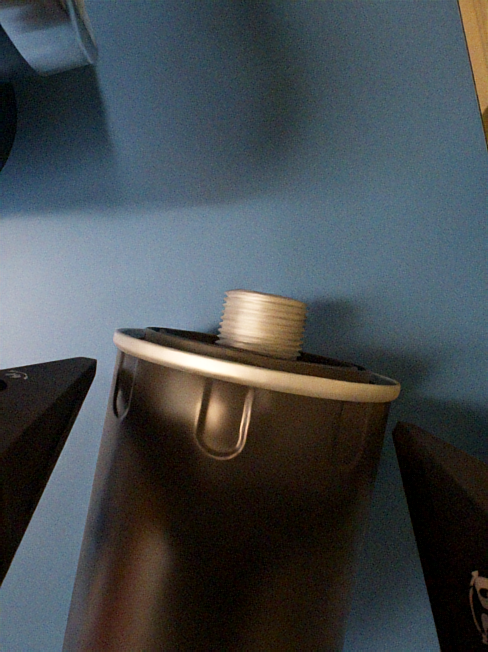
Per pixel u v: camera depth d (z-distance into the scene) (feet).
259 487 0.293
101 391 0.532
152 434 0.310
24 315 0.524
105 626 0.318
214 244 0.541
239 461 0.292
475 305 0.569
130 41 0.530
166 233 0.536
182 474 0.298
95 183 0.528
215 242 0.541
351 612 0.561
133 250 0.533
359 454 0.326
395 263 0.560
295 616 0.307
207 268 0.541
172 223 0.536
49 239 0.525
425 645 0.569
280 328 0.380
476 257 0.568
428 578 0.310
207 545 0.293
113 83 0.529
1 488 0.231
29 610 0.529
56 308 0.527
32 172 0.522
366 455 0.332
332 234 0.553
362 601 0.562
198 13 0.536
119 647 0.309
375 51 0.554
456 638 0.274
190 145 0.537
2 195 0.520
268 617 0.299
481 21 0.532
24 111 0.521
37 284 0.525
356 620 0.562
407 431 0.382
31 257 0.524
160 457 0.305
